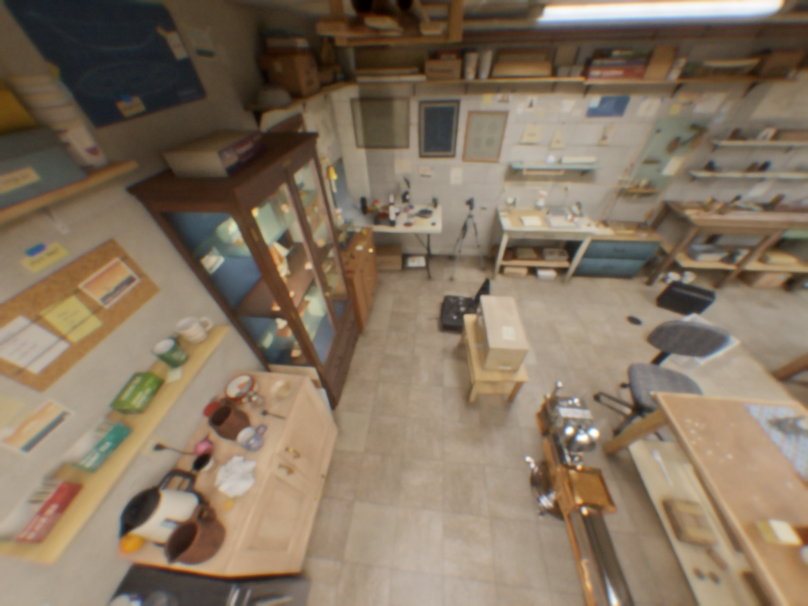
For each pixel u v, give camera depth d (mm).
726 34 2101
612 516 1702
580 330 2807
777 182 2820
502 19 2143
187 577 959
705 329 1676
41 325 746
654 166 2807
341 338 2153
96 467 794
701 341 1729
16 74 678
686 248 3297
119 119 910
